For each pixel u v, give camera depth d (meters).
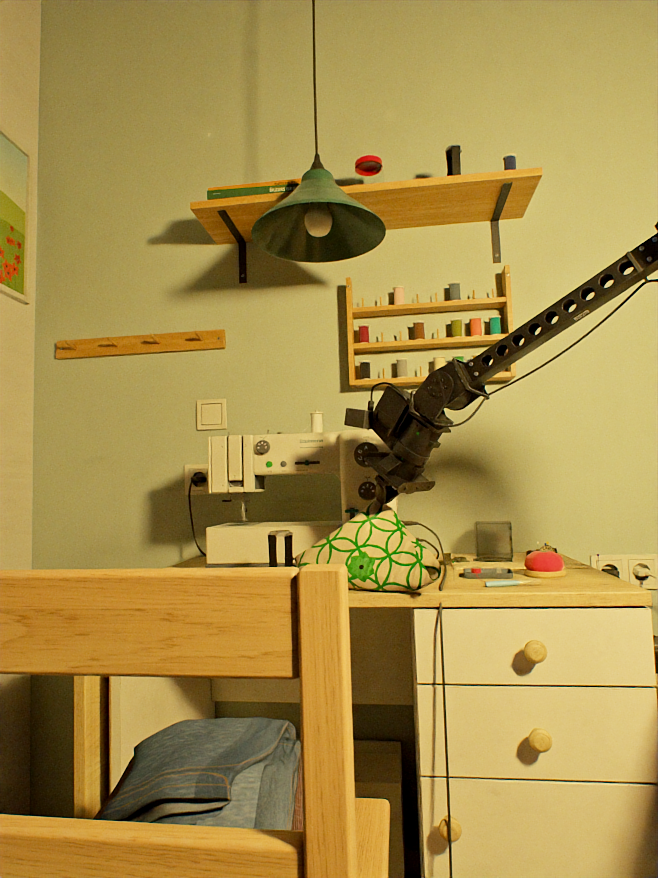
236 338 1.468
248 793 0.566
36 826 0.424
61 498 1.498
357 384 1.367
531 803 0.820
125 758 0.944
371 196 1.267
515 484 1.345
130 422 1.489
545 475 1.337
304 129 1.488
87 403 1.509
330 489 1.403
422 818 0.839
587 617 0.830
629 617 0.823
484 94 1.430
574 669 0.827
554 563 0.961
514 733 0.831
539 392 1.354
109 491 1.481
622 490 1.312
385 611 1.328
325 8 1.508
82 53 1.597
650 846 0.795
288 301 1.457
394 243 1.431
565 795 0.815
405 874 1.211
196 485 1.456
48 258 1.560
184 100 1.542
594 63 1.399
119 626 0.422
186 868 0.401
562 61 1.410
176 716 1.159
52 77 1.604
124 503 1.473
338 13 1.502
